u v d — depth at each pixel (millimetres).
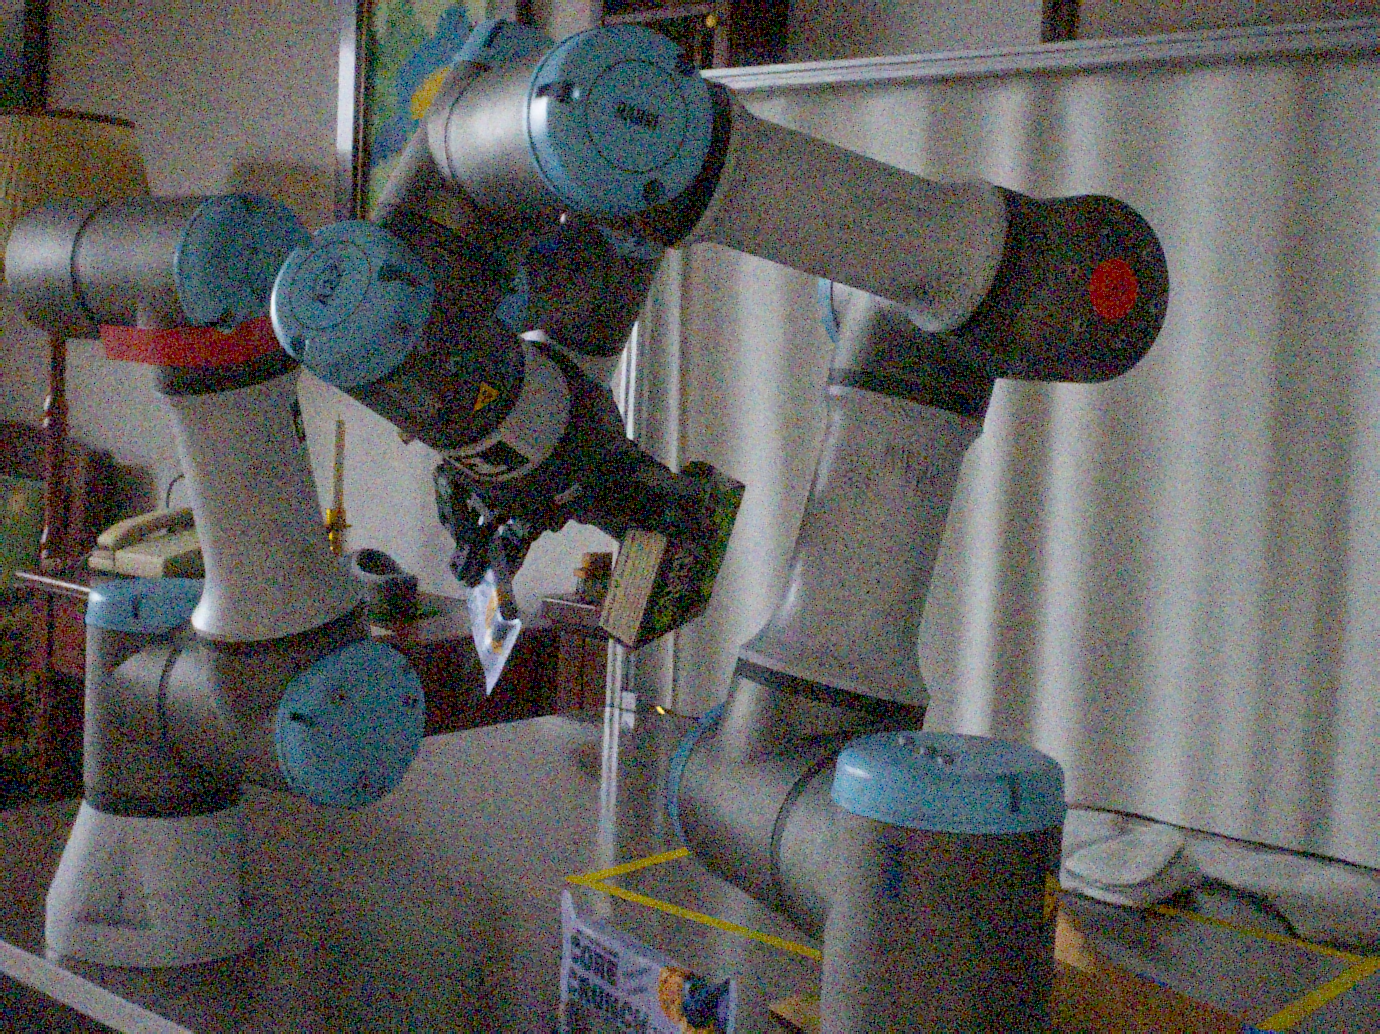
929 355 772
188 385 875
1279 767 1375
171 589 1027
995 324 696
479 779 1461
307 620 913
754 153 639
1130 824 1422
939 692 1571
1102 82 1449
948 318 694
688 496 833
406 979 997
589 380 807
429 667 2402
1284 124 1351
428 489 2804
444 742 1589
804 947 1085
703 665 1750
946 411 779
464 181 682
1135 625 1454
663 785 1472
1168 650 1435
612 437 812
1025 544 1512
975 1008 663
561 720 1707
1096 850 1216
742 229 652
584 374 806
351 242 686
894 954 667
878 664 778
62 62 3472
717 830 787
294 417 909
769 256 669
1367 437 1330
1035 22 2069
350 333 672
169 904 998
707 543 921
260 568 910
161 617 996
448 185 698
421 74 2761
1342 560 1345
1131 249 700
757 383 1686
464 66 713
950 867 658
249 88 3075
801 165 650
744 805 766
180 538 2824
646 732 1673
